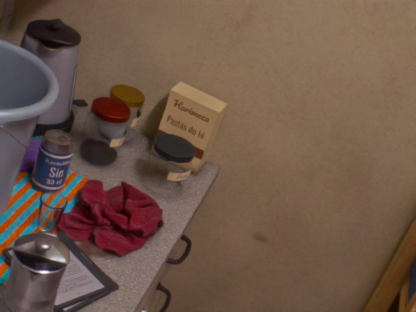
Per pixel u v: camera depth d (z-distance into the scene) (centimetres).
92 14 178.4
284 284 194.6
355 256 186.0
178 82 179.7
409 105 167.3
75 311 129.3
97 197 156.3
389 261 184.1
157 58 178.6
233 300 200.8
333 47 166.6
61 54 163.1
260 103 176.4
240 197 187.8
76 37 166.6
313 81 170.9
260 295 197.9
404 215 178.2
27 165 157.5
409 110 167.7
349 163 176.6
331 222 184.0
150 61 179.4
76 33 168.4
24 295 113.7
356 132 173.1
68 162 151.4
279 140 178.9
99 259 142.7
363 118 171.3
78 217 148.3
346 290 190.5
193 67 177.2
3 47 141.2
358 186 178.3
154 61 179.2
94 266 138.3
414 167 172.8
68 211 151.1
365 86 168.2
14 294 114.6
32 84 140.3
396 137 171.0
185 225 160.8
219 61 174.9
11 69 142.3
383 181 176.1
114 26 178.2
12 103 144.2
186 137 175.3
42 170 150.5
